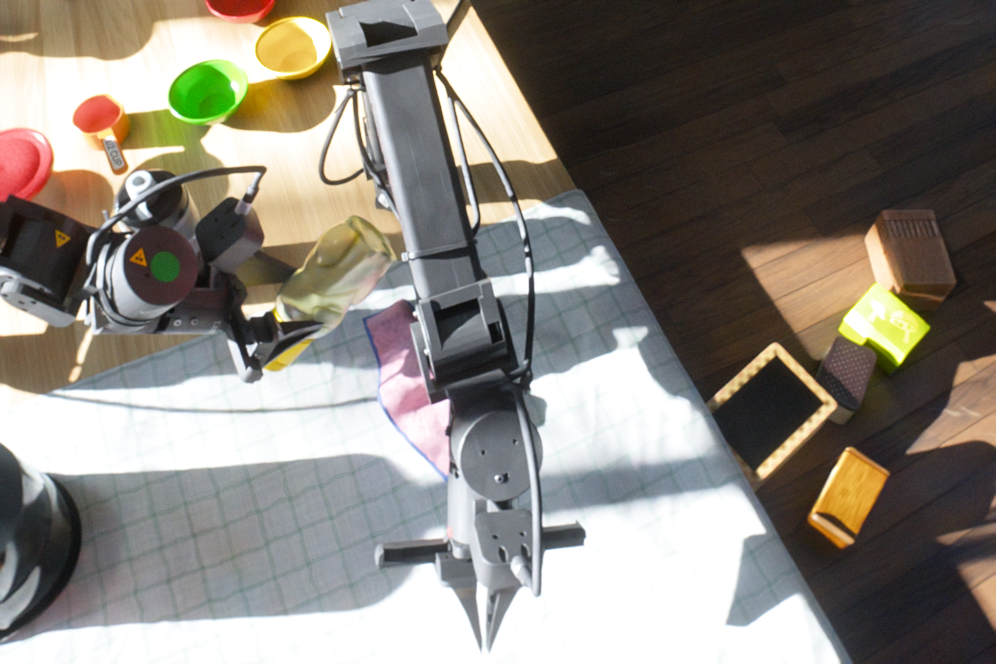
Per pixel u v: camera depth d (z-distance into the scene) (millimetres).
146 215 839
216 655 737
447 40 661
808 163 2141
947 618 1479
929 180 2108
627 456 861
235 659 736
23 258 638
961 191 2086
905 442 1697
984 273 1941
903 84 2307
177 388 903
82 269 679
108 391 898
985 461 1663
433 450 857
